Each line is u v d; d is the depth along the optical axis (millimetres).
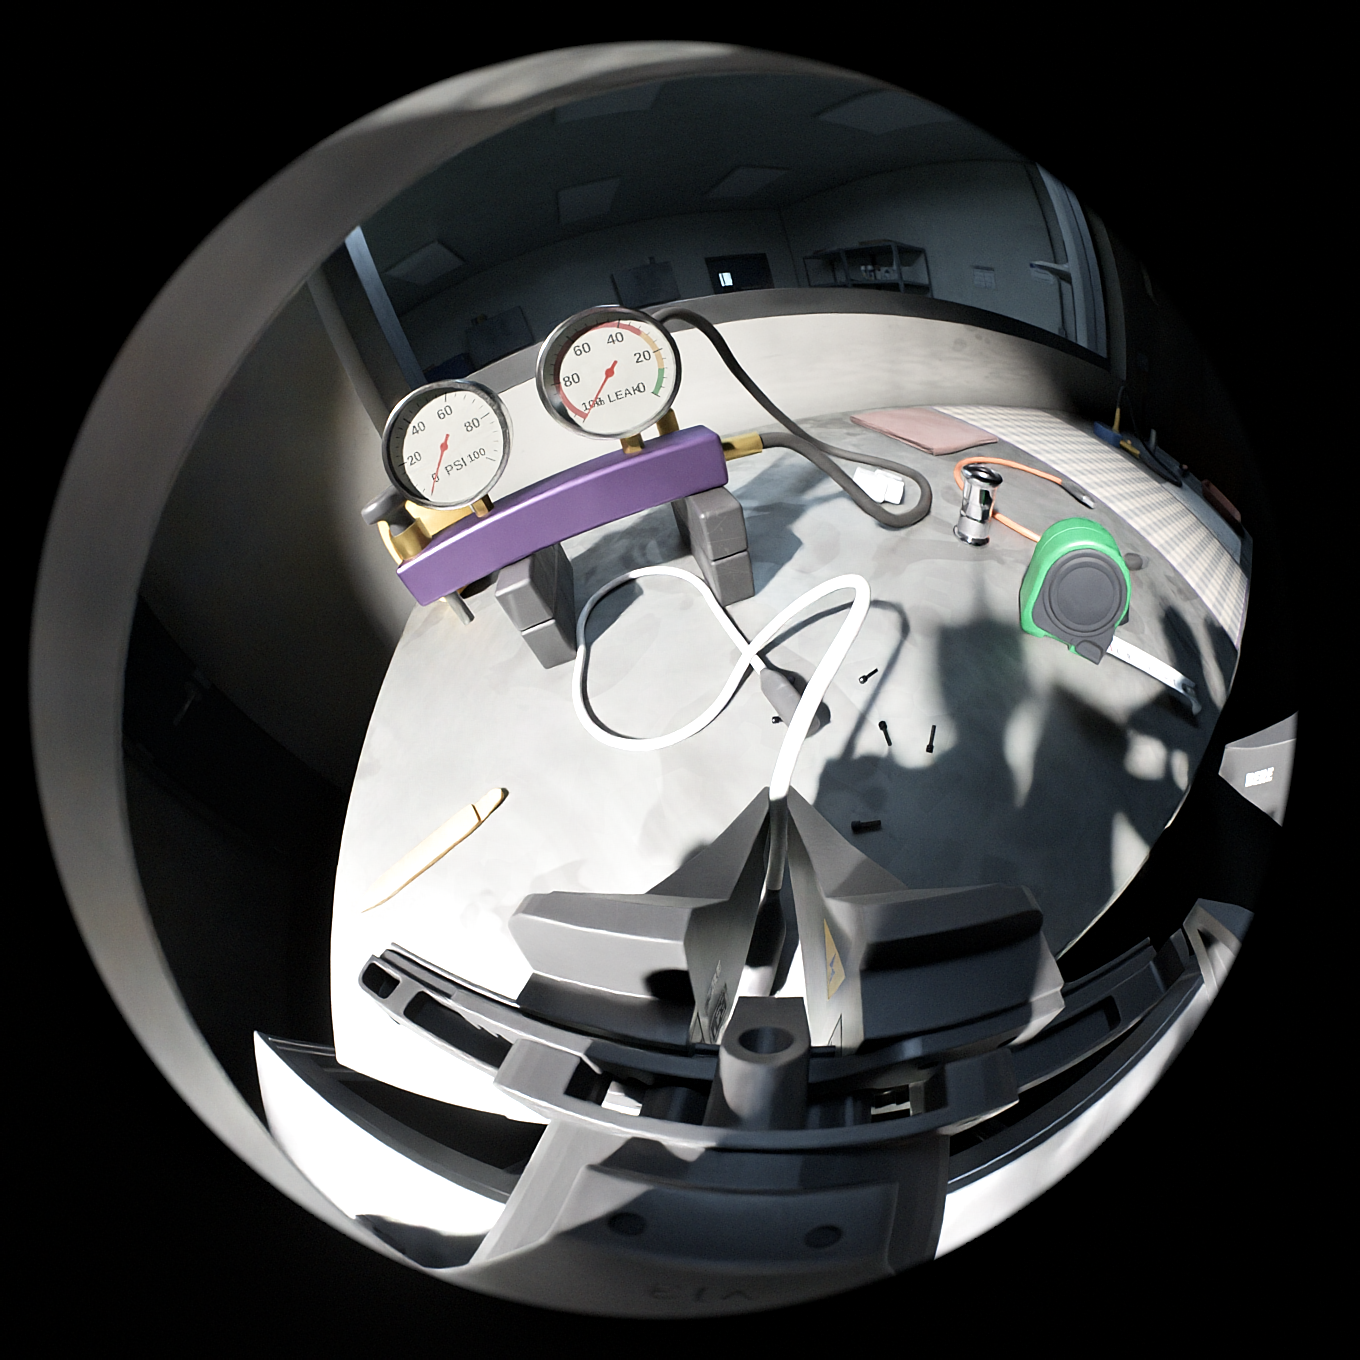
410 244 1338
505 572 205
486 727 224
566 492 184
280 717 606
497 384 390
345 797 855
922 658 172
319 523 389
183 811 703
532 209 1675
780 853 110
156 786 574
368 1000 121
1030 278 786
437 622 330
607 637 244
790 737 102
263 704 567
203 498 255
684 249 3199
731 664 204
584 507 193
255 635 459
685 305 356
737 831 90
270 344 173
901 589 204
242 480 282
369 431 334
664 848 152
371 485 385
